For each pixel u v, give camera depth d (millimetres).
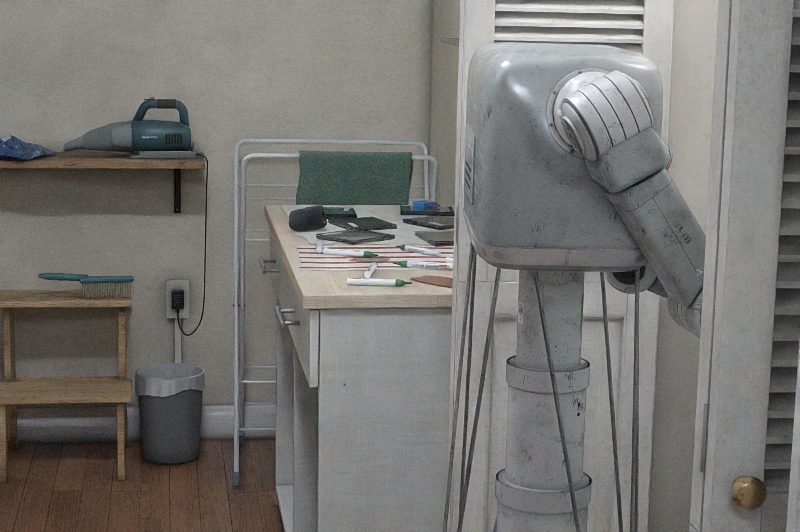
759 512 1577
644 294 2956
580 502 2391
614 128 2014
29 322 4971
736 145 1508
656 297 2958
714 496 1570
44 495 4520
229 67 4924
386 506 3244
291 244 3716
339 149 5020
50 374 5010
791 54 1511
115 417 5048
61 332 4992
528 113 2125
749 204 1520
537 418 2364
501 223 2157
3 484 4608
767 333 1544
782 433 1570
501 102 2131
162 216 4975
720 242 1545
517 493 2382
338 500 3226
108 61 4866
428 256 3591
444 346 3202
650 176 2060
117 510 4410
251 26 4911
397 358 3192
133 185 4944
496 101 2135
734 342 1543
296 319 3486
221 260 5027
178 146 4770
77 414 5033
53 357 5002
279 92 4960
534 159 2138
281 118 4975
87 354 5017
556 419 2362
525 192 2146
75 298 4783
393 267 3441
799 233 1532
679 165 3076
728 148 1520
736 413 1556
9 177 4883
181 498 4524
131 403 5065
